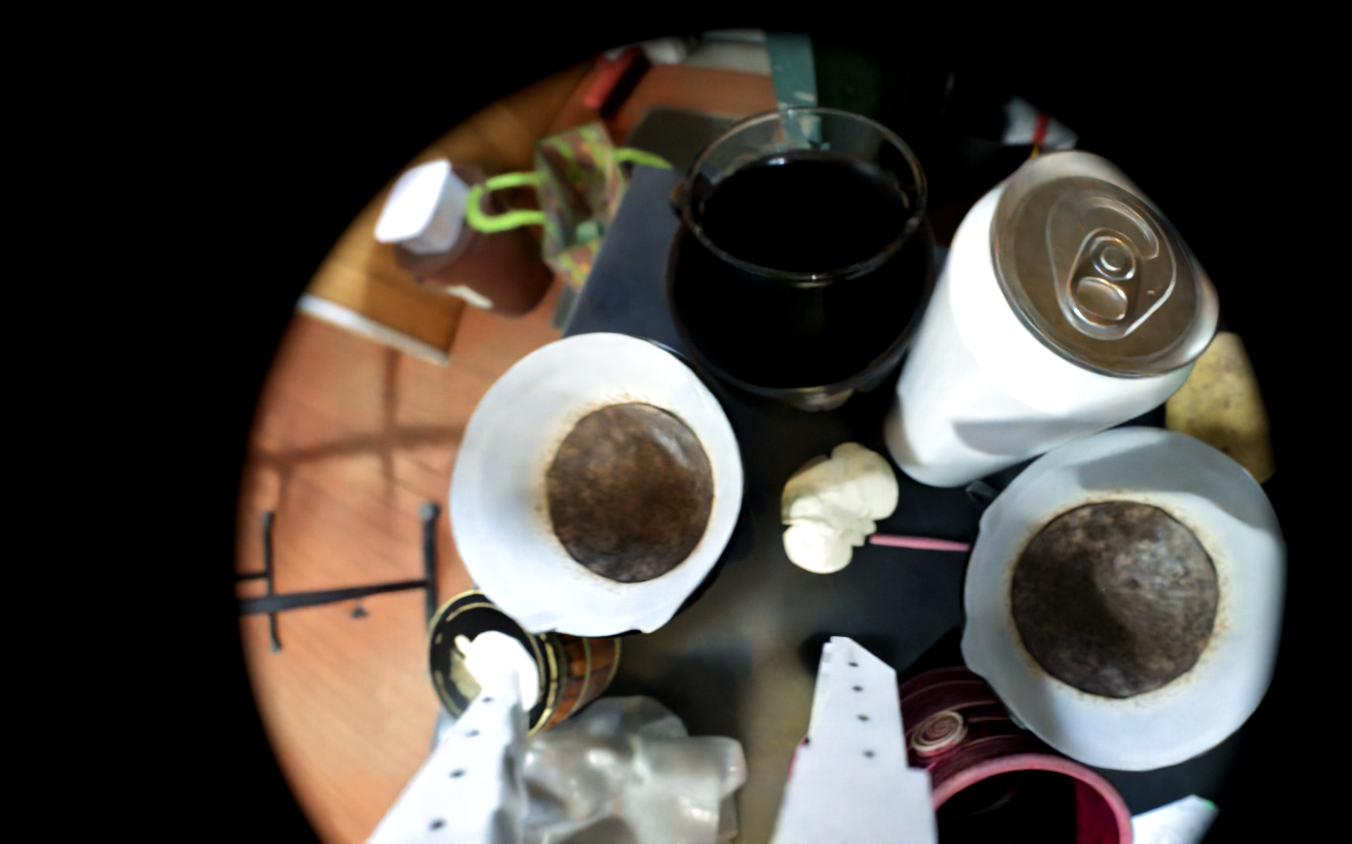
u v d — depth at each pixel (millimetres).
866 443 251
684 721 275
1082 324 87
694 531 196
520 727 85
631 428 203
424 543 1309
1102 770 238
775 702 265
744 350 247
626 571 201
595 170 1081
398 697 1398
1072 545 183
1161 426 226
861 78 457
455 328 1298
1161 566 167
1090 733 153
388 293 1044
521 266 1100
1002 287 86
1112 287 84
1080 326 87
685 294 190
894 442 222
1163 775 232
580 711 285
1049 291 87
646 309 267
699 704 273
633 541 211
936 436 162
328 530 1420
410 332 1161
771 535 261
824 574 258
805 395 178
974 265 94
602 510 213
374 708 1420
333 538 1418
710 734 272
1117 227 84
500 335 1281
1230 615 142
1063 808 197
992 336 95
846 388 176
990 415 118
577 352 168
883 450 250
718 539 173
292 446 1443
